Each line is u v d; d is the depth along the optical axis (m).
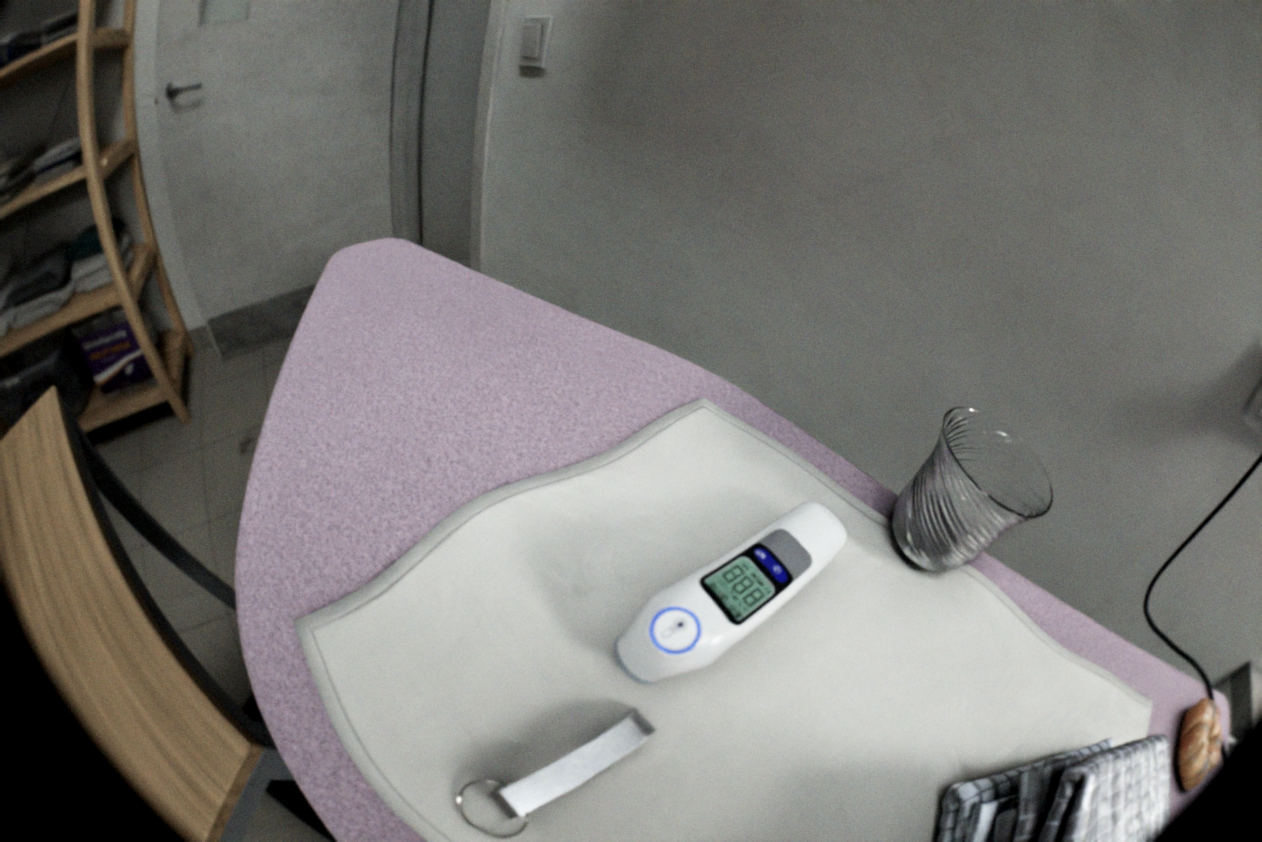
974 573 0.186
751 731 0.110
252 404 0.913
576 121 0.545
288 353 0.222
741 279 0.434
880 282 0.335
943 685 0.122
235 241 0.907
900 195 0.305
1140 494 0.176
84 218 0.378
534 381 0.275
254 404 0.917
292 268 1.139
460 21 1.309
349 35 0.938
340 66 0.972
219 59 0.610
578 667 0.127
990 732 0.088
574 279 0.637
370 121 1.163
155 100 0.475
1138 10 0.116
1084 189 0.198
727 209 0.424
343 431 0.191
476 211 0.804
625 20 0.442
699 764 0.095
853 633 0.156
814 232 0.367
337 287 0.297
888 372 0.347
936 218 0.289
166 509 0.465
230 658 0.307
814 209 0.361
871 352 0.355
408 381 0.241
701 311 0.482
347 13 0.889
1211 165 0.108
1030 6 0.183
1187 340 0.146
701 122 0.416
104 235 0.359
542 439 0.235
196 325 0.926
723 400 0.302
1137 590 0.159
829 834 0.059
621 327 0.588
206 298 0.861
